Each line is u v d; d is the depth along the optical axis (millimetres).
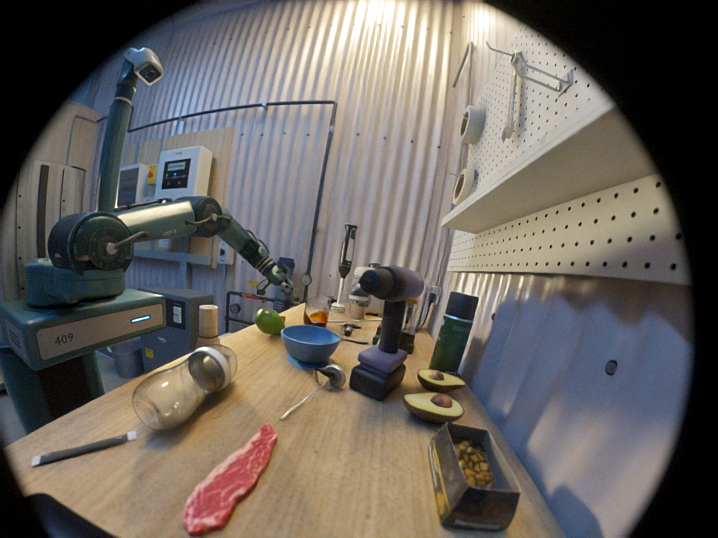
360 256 1290
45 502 94
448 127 1010
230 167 1279
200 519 141
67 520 95
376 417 330
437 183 1103
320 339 529
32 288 229
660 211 102
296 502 184
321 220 1270
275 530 155
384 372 373
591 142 114
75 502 116
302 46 995
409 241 1211
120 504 134
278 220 1323
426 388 418
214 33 1022
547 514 175
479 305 546
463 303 433
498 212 348
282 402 329
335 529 164
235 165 1270
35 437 146
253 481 187
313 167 1197
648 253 118
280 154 1205
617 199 147
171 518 140
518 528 164
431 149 1076
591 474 157
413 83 985
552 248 255
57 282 212
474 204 345
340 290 1015
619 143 97
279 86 1104
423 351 674
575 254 211
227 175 1289
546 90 232
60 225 201
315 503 186
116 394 256
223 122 1215
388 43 918
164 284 1572
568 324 250
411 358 599
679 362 101
